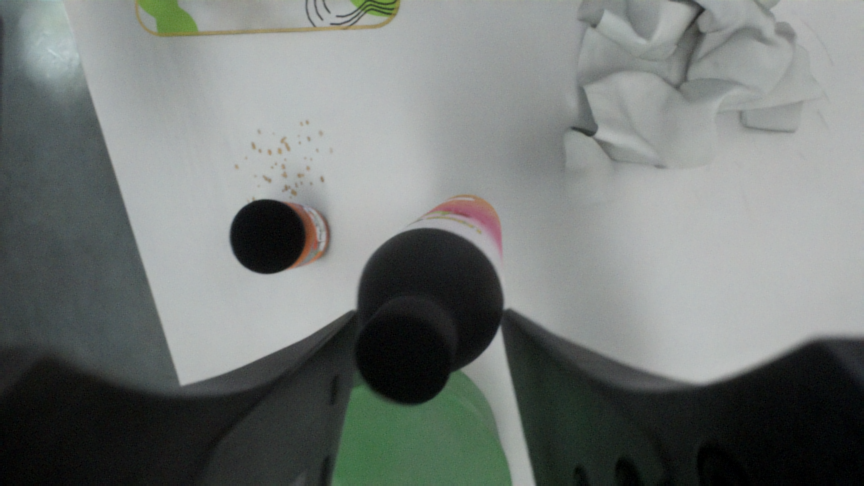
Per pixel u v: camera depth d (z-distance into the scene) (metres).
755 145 0.384
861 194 0.379
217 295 0.417
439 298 0.115
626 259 0.393
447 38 0.398
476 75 0.398
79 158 1.188
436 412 0.318
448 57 0.399
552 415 0.092
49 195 1.196
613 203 0.393
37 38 1.189
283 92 0.409
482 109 0.398
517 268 0.399
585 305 0.396
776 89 0.357
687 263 0.390
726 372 0.390
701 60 0.342
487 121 0.398
